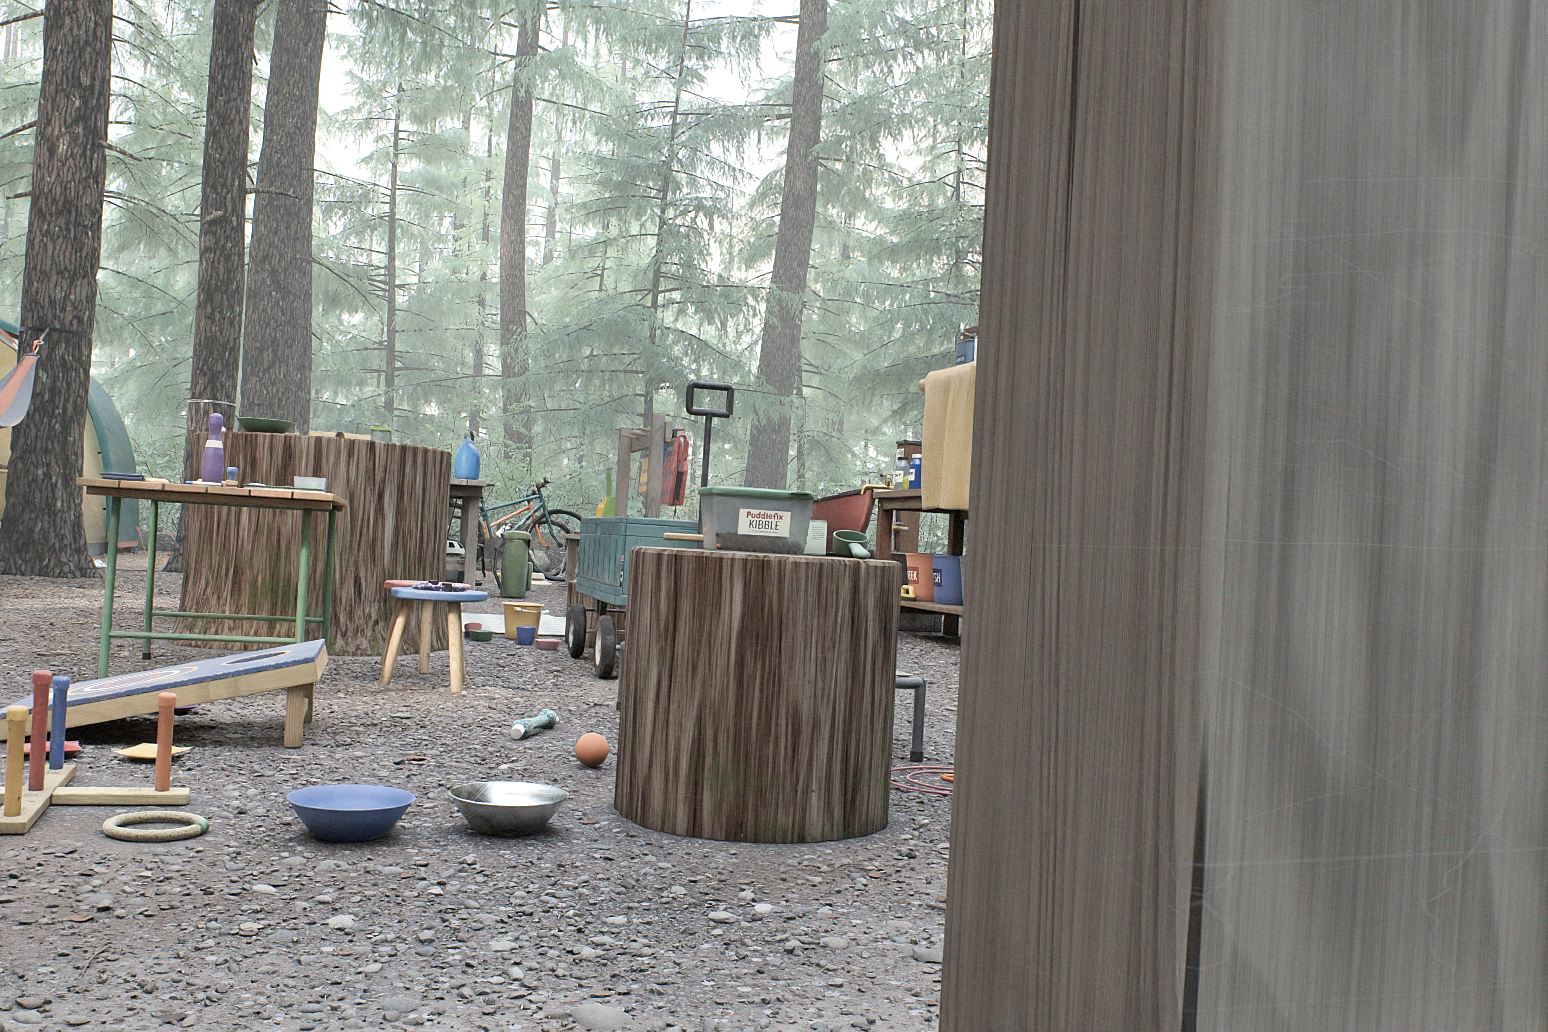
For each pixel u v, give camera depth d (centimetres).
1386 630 23.6
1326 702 23.2
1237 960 22.7
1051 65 28.8
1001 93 31.2
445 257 3554.2
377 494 451.6
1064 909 26.0
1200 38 23.3
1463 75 24.2
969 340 745.4
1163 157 24.2
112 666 371.4
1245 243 22.8
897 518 885.9
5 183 1632.9
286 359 1383.1
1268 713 22.9
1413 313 23.8
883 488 883.1
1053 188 28.4
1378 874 23.5
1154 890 23.1
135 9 1732.7
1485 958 24.2
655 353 1976.2
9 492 810.5
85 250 827.1
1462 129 24.1
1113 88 26.2
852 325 2475.7
